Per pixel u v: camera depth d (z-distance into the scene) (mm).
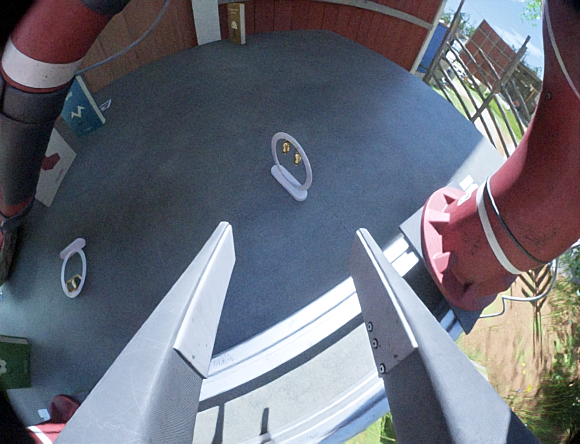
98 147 320
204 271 53
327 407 172
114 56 105
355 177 338
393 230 301
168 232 260
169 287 227
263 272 254
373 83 528
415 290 262
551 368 561
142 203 274
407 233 249
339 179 332
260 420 166
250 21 737
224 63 513
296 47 623
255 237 273
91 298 191
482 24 908
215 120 372
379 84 532
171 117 372
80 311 175
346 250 279
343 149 365
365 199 320
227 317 223
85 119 301
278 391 188
